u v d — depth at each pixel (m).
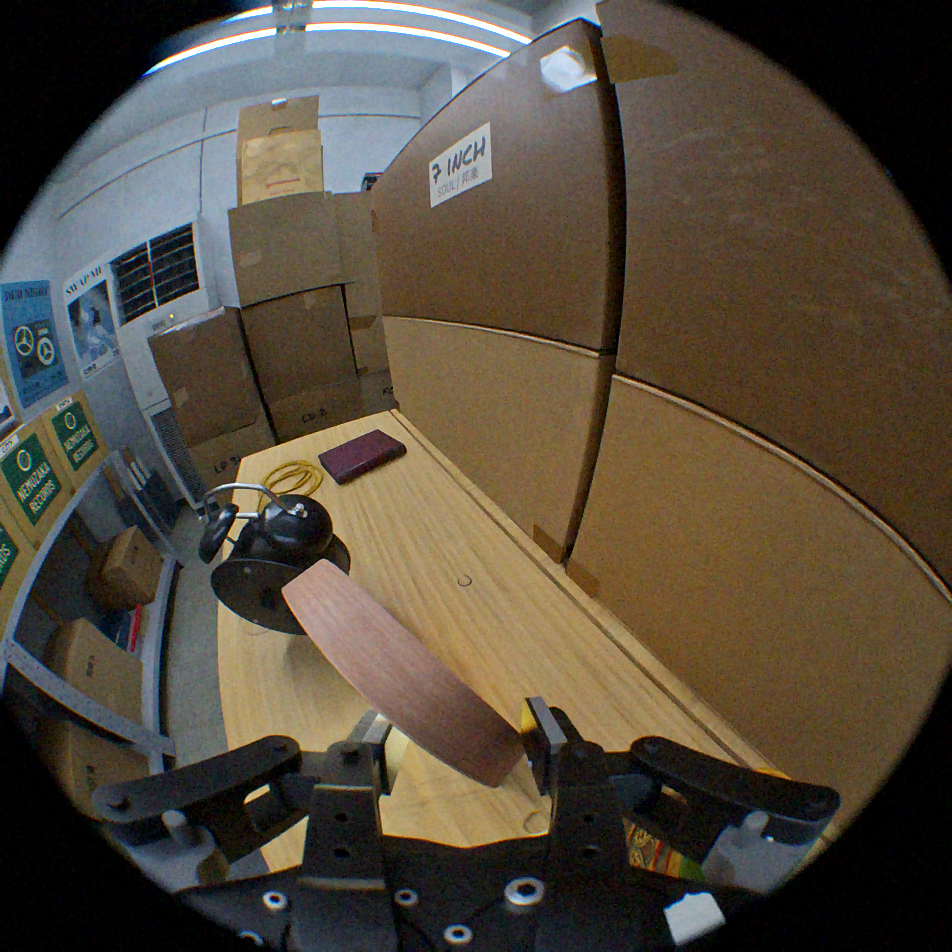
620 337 0.148
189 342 0.505
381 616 0.086
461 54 0.478
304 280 0.712
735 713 0.117
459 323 0.297
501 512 0.356
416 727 0.066
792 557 0.088
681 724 0.139
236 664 0.187
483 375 0.290
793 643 0.084
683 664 0.164
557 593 0.259
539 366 0.216
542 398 0.227
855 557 0.054
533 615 0.243
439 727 0.068
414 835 0.095
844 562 0.060
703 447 0.125
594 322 0.158
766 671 0.099
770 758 0.076
